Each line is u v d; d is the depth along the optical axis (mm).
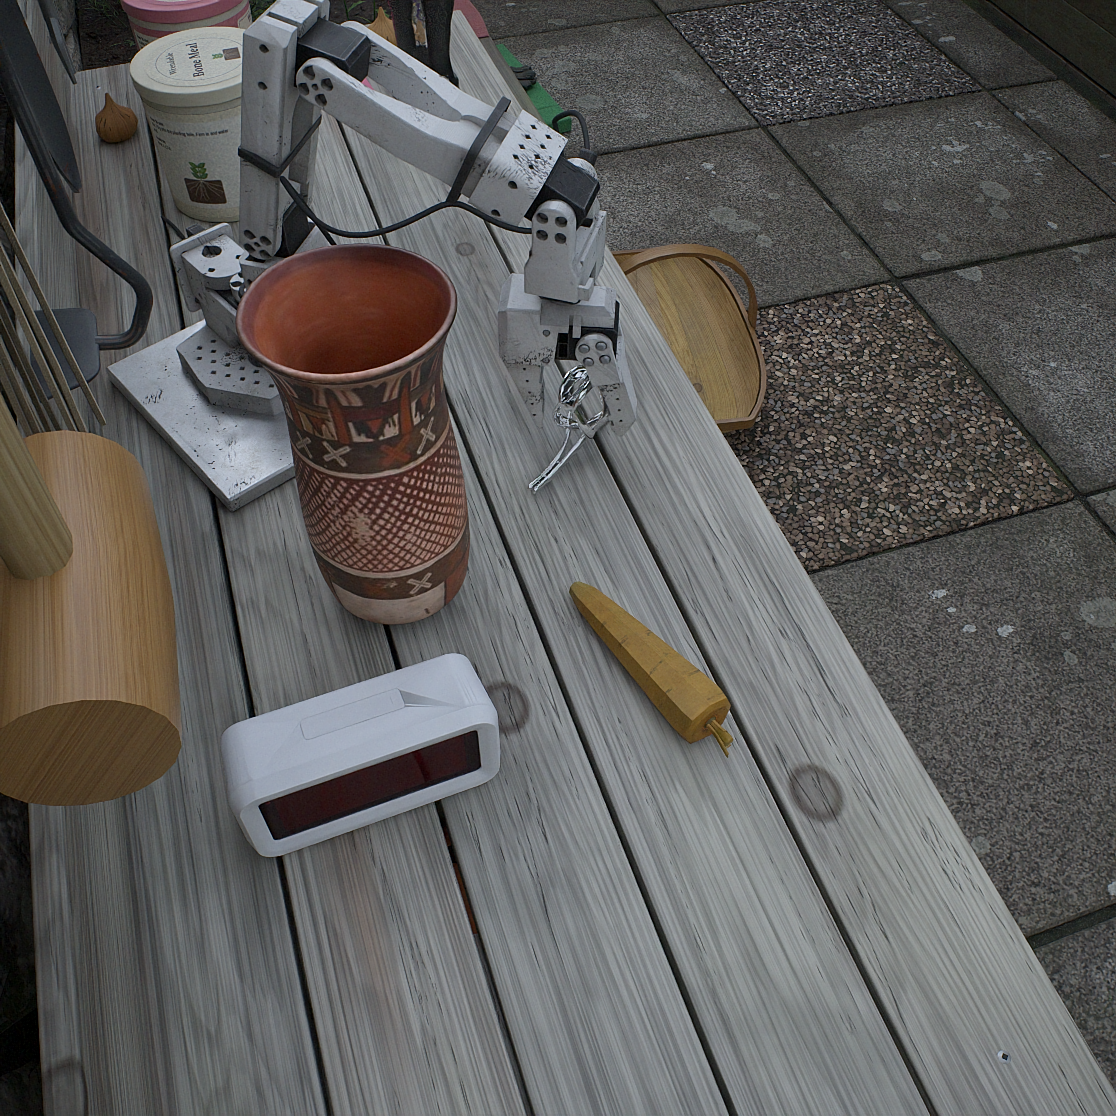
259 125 561
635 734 580
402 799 539
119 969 463
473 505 683
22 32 584
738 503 684
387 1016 488
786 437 1856
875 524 1733
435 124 546
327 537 549
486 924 515
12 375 422
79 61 1662
